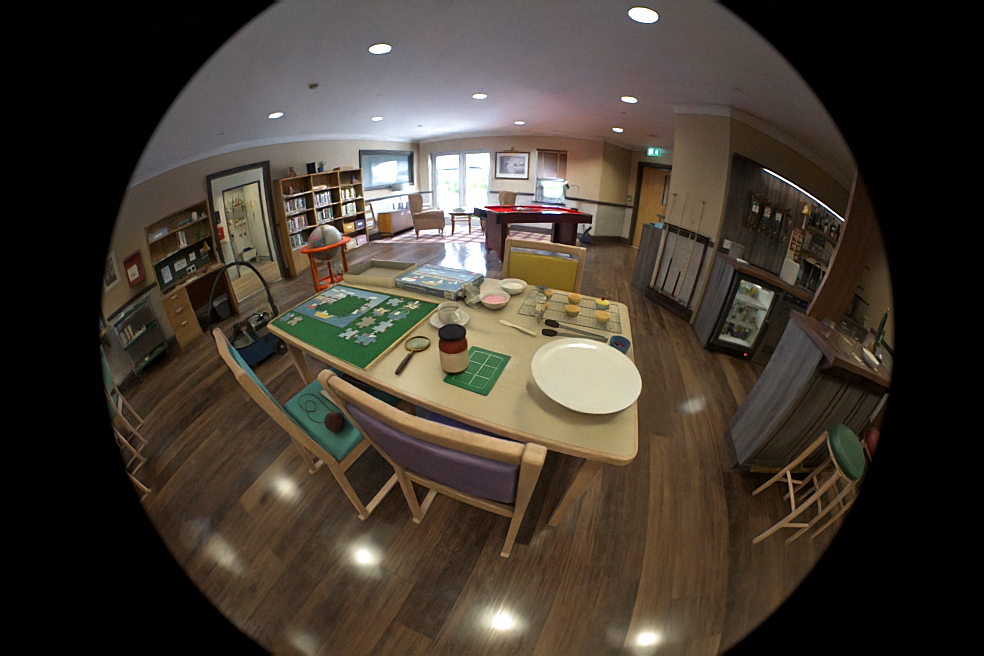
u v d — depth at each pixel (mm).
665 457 1192
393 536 853
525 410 619
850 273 437
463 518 970
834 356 433
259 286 3340
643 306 2844
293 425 556
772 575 341
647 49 899
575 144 4669
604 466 1194
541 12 750
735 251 1731
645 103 1983
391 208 5726
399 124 3750
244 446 1041
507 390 677
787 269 1438
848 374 436
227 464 888
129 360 820
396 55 1247
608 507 992
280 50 579
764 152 1249
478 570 761
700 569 594
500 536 901
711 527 763
